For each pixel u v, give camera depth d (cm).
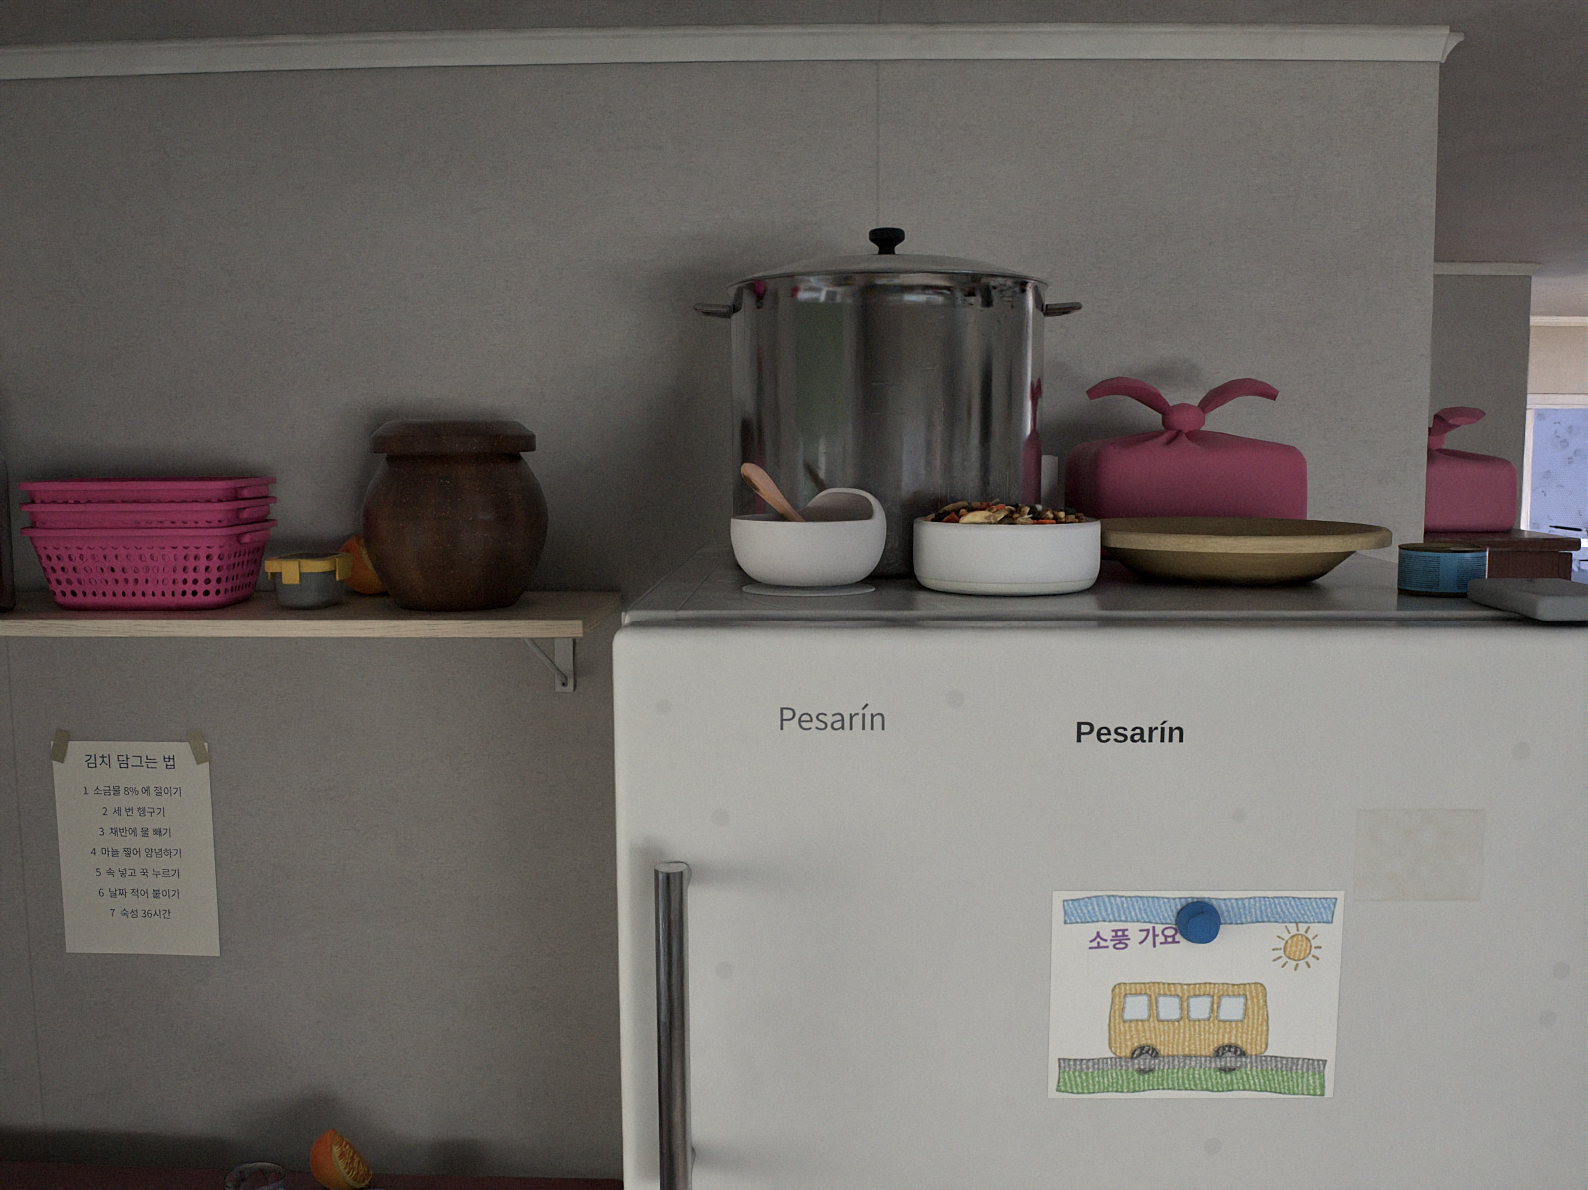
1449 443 398.1
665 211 169.8
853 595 115.4
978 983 101.8
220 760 178.9
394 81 168.9
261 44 166.4
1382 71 165.6
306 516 175.1
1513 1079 101.6
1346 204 167.5
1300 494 146.1
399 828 179.3
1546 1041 101.2
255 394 173.6
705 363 171.7
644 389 172.3
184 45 166.5
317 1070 183.3
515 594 159.2
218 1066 183.6
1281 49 164.7
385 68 168.8
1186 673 98.9
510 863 179.4
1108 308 169.7
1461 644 98.2
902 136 168.1
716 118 168.4
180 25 161.0
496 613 153.9
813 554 113.6
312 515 175.1
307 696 177.7
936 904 101.3
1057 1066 102.3
